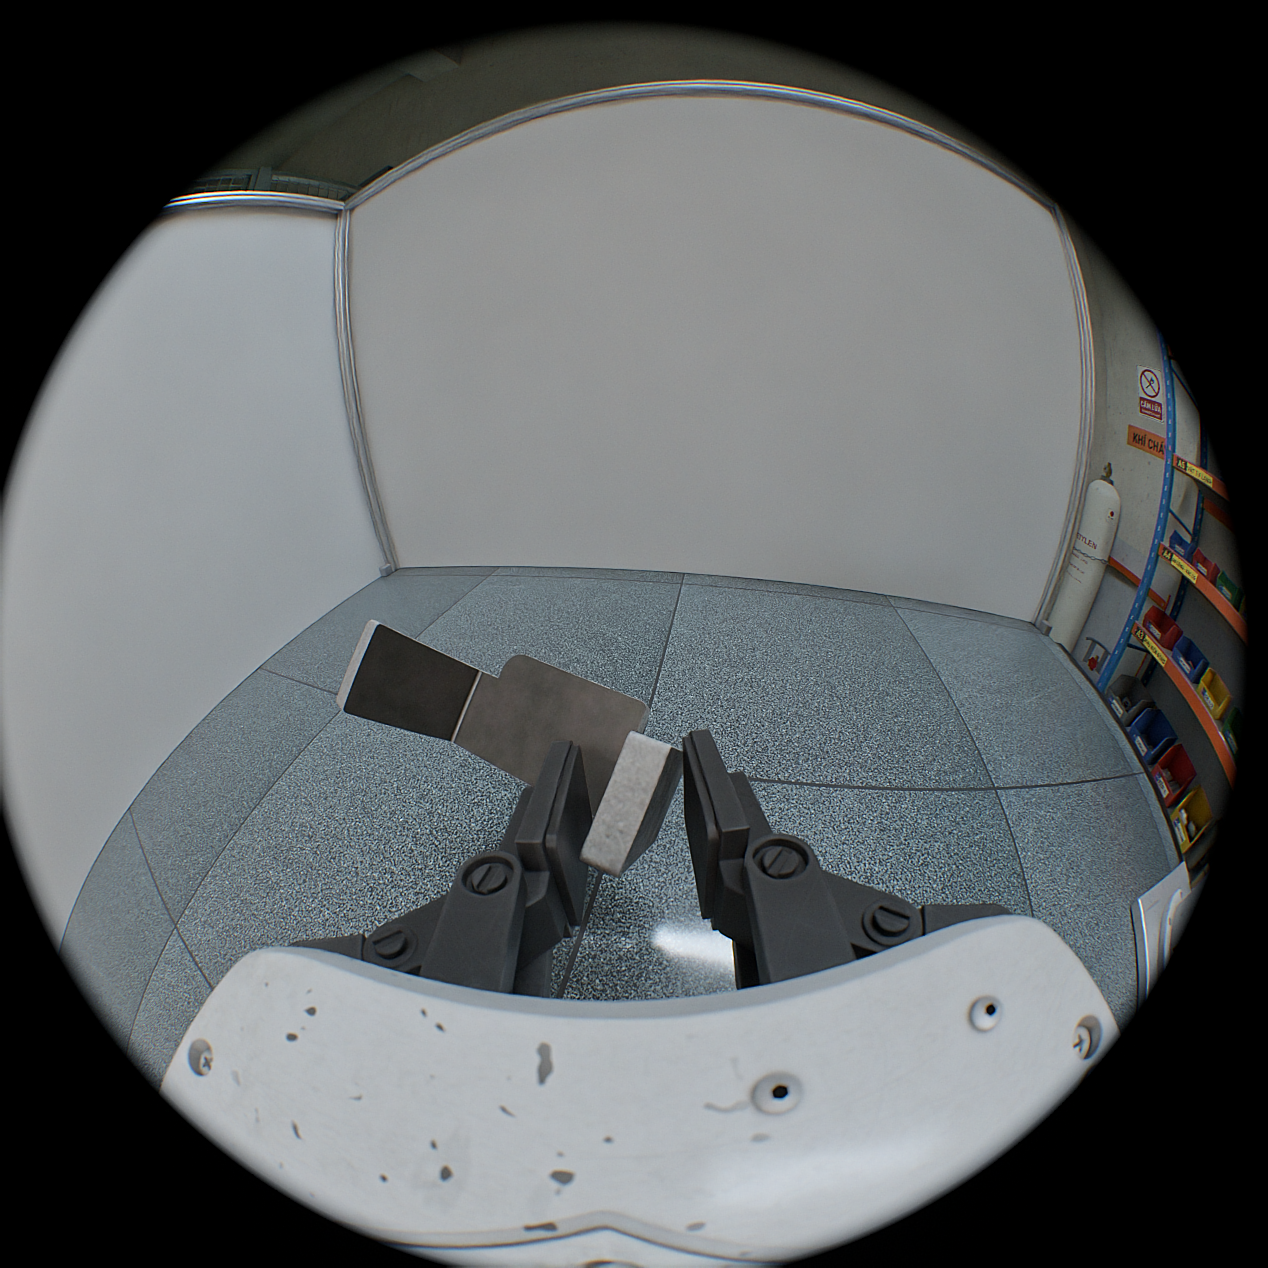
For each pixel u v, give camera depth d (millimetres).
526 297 338
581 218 255
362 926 153
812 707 287
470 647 396
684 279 292
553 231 272
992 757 207
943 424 294
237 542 334
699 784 72
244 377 254
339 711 315
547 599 479
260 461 336
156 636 226
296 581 449
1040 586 335
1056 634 989
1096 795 129
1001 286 128
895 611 410
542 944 56
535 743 131
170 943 80
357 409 466
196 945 94
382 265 305
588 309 339
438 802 233
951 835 169
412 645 118
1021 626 363
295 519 425
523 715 135
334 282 305
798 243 223
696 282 291
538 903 55
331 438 448
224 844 174
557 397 418
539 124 136
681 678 331
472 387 428
